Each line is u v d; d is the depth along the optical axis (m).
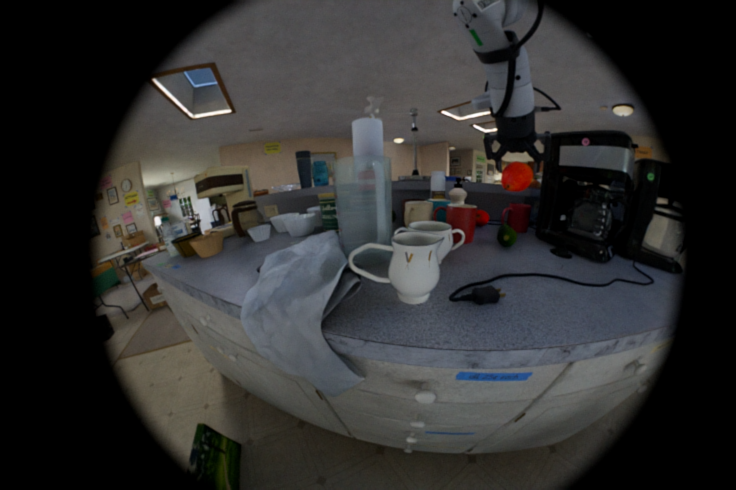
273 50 0.905
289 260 0.322
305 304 0.202
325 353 0.191
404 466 0.477
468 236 0.424
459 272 0.301
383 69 1.534
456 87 1.873
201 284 0.270
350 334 0.182
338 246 0.356
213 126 1.930
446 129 3.964
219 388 0.710
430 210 0.477
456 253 0.381
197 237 0.456
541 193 0.413
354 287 0.229
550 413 0.228
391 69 1.537
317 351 0.190
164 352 0.792
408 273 0.202
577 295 0.198
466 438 0.338
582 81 0.890
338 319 0.204
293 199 0.884
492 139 0.293
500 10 0.077
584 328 0.140
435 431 0.331
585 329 0.138
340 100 2.287
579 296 0.195
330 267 0.283
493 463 0.421
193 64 0.617
